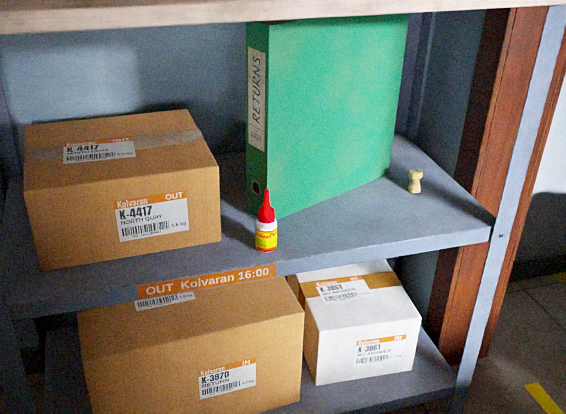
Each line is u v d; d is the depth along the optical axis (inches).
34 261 34.74
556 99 43.31
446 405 51.72
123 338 38.03
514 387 53.63
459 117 46.42
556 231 64.81
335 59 36.27
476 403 51.99
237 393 42.31
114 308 40.37
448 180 44.22
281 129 35.90
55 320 51.74
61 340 49.82
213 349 39.41
